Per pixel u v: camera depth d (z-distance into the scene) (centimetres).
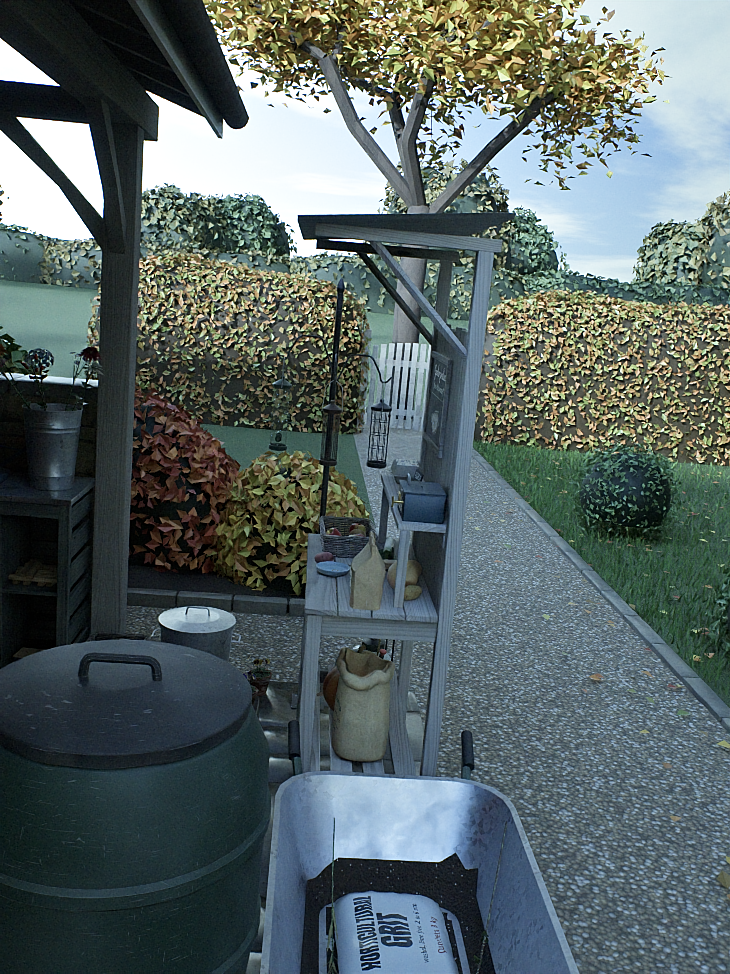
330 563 315.0
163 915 133.7
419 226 275.4
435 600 296.8
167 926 134.5
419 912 211.1
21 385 396.0
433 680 281.9
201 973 141.1
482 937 200.1
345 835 228.9
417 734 388.2
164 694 145.1
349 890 225.5
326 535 326.2
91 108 320.1
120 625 407.0
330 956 204.5
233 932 145.8
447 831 230.9
